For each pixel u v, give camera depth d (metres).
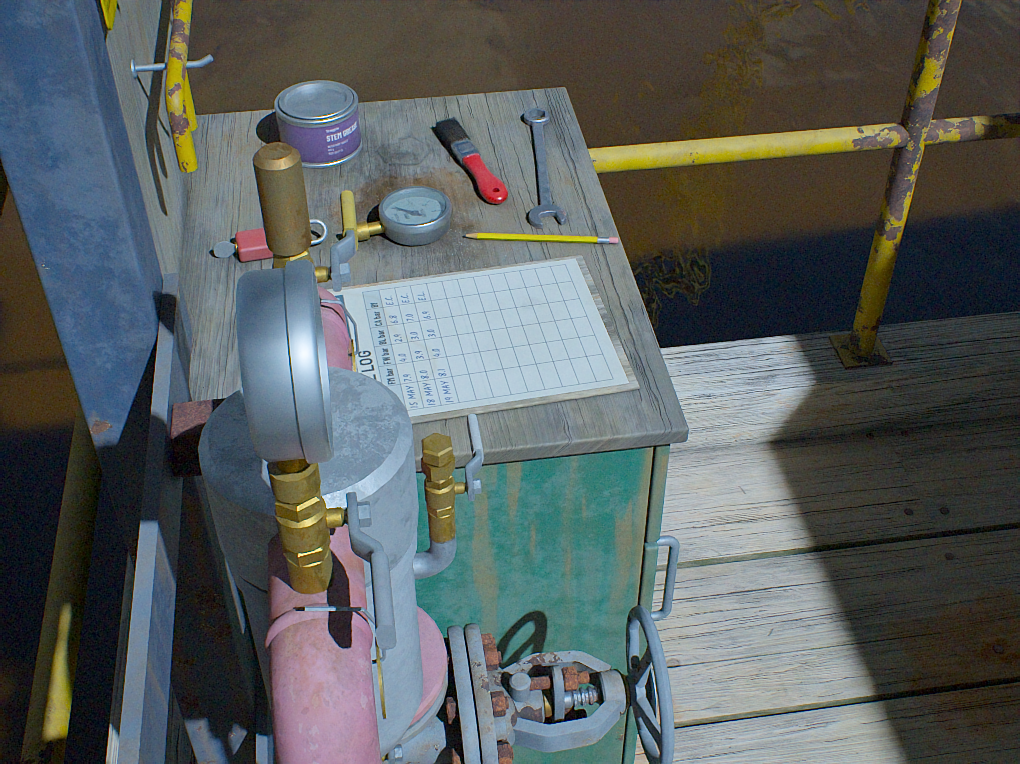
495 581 1.319
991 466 2.399
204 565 1.085
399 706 0.770
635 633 1.203
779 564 2.220
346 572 0.606
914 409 2.441
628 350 1.274
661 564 2.223
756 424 2.404
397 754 0.867
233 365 1.258
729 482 2.368
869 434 2.458
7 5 0.734
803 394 2.367
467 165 1.513
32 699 1.267
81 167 0.811
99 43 0.806
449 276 1.358
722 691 2.025
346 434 0.650
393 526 0.658
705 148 2.038
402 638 0.735
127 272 0.871
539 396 1.216
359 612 0.595
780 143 2.051
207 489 0.647
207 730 1.249
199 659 1.171
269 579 0.614
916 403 2.431
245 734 1.263
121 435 0.970
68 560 1.394
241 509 0.623
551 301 1.326
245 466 0.633
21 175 0.809
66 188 0.820
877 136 2.069
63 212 0.831
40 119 0.785
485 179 1.483
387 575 0.536
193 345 1.282
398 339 1.280
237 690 1.212
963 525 2.290
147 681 0.693
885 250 2.232
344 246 0.717
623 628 1.409
